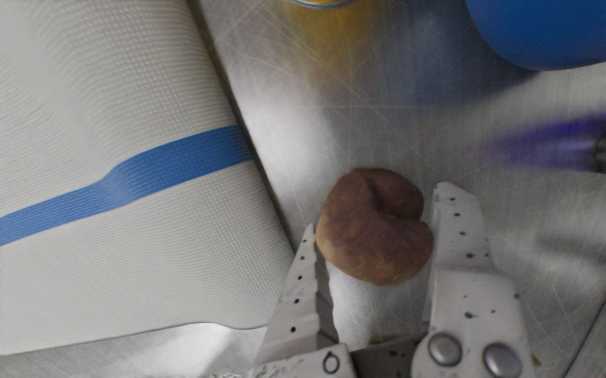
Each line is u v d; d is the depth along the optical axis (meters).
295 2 0.070
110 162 0.074
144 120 0.066
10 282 0.124
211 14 0.071
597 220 0.111
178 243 0.088
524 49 0.058
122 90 0.062
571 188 0.102
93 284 0.124
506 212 0.108
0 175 0.091
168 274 0.111
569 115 0.086
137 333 0.150
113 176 0.079
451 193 0.080
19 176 0.091
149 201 0.079
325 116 0.087
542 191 0.103
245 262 0.097
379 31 0.074
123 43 0.057
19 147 0.085
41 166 0.089
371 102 0.085
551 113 0.086
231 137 0.080
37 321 0.142
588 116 0.086
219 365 0.175
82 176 0.090
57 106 0.072
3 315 0.139
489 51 0.076
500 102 0.084
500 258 0.122
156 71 0.063
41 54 0.057
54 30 0.052
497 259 0.123
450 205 0.075
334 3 0.069
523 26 0.052
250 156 0.088
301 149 0.093
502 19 0.054
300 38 0.075
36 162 0.088
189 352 0.166
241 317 0.113
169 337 0.157
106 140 0.068
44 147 0.085
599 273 0.129
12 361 0.180
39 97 0.074
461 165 0.097
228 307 0.108
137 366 0.178
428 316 0.071
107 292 0.128
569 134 0.090
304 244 0.086
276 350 0.057
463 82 0.081
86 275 0.121
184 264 0.095
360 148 0.093
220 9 0.070
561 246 0.119
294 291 0.070
